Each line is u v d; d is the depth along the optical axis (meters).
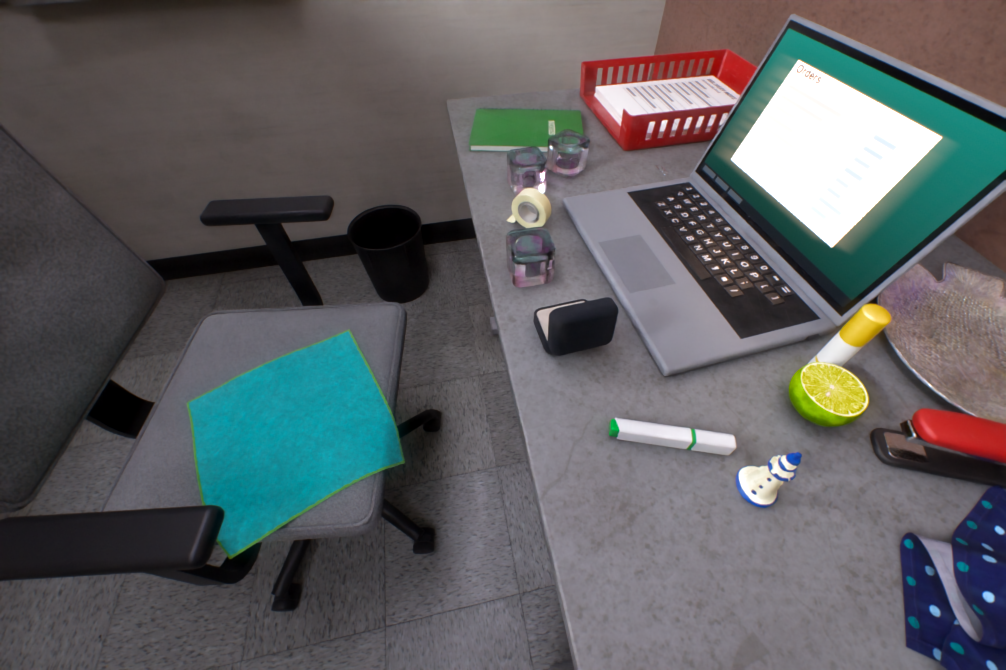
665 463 0.388
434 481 1.104
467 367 1.331
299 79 1.174
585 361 0.460
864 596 0.320
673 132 0.755
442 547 1.005
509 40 1.207
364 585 0.955
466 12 1.134
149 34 1.030
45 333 0.564
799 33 0.500
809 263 0.495
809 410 0.386
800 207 0.504
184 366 0.782
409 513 1.054
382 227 1.474
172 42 1.052
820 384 0.391
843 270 0.462
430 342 1.394
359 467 0.657
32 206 0.565
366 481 0.650
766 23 0.874
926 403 0.426
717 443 0.379
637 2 1.198
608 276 0.526
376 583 0.957
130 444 1.168
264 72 1.143
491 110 0.821
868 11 0.670
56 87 1.070
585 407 0.424
